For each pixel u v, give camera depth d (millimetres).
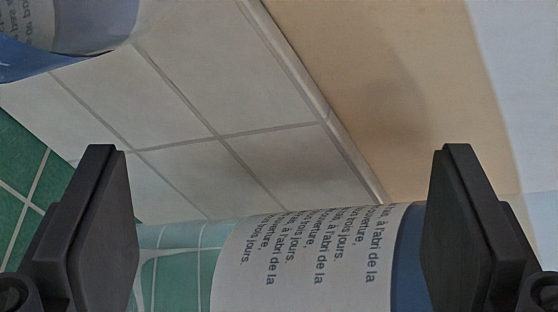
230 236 269
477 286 99
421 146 272
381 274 222
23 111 287
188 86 248
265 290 242
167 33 223
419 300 211
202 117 265
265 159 285
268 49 221
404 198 312
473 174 116
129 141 293
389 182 302
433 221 130
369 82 242
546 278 95
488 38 209
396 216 239
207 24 215
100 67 247
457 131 258
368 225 240
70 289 99
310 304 231
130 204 134
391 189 307
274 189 307
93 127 288
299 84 235
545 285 96
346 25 218
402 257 221
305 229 253
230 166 296
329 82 246
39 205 305
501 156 267
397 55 226
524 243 111
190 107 260
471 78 228
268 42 218
